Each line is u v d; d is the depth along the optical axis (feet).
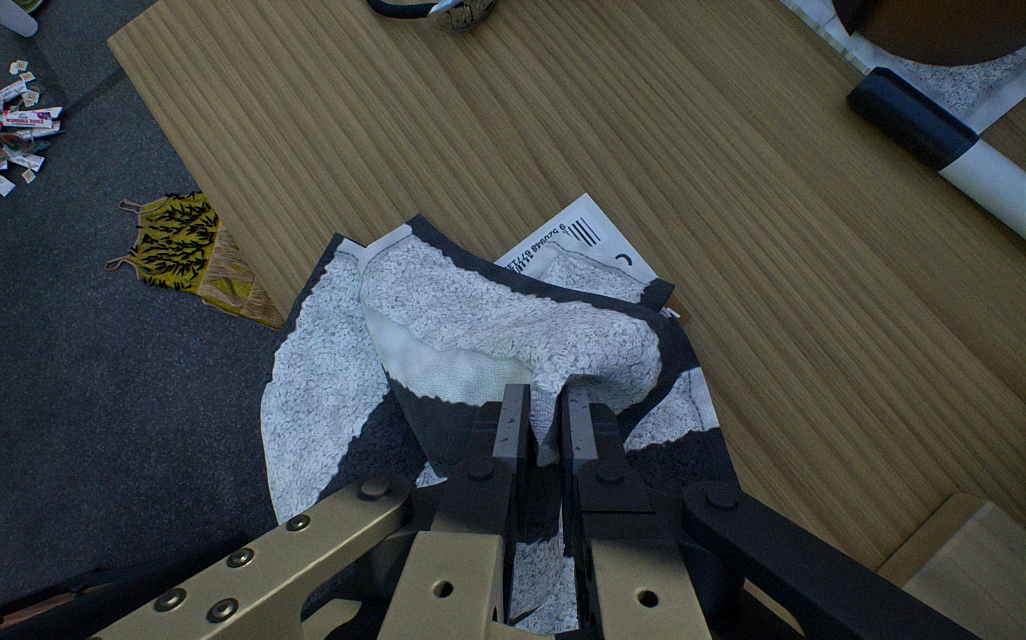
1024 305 0.633
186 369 3.953
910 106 0.631
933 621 0.195
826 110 0.700
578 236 0.705
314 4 0.824
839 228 0.674
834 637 0.199
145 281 4.079
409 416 0.558
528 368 0.432
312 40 0.814
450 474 0.292
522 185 0.735
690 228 0.697
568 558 0.570
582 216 0.709
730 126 0.713
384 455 0.594
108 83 4.458
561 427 0.390
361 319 0.700
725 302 0.676
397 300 0.635
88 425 3.975
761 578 0.226
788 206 0.686
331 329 0.696
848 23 0.689
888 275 0.657
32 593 3.202
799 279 0.670
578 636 0.198
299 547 0.238
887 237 0.665
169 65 0.839
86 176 4.336
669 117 0.725
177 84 0.831
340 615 0.273
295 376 0.680
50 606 2.927
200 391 3.911
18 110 4.528
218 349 3.947
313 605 0.279
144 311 4.073
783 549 0.232
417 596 0.191
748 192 0.695
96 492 3.881
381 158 0.768
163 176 4.248
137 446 3.900
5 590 3.843
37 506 3.919
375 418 0.619
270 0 0.835
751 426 0.648
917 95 0.631
